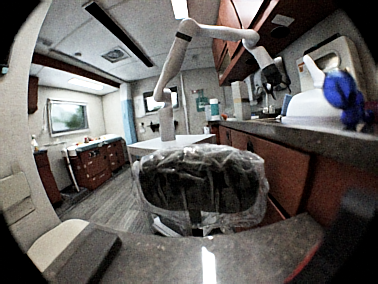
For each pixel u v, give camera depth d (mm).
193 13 943
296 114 290
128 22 904
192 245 160
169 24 1095
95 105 2594
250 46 465
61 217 861
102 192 1604
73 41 807
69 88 1700
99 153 1969
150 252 147
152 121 2947
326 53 235
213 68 2632
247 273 92
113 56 1569
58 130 1538
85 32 779
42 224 274
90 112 2419
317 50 278
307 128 149
